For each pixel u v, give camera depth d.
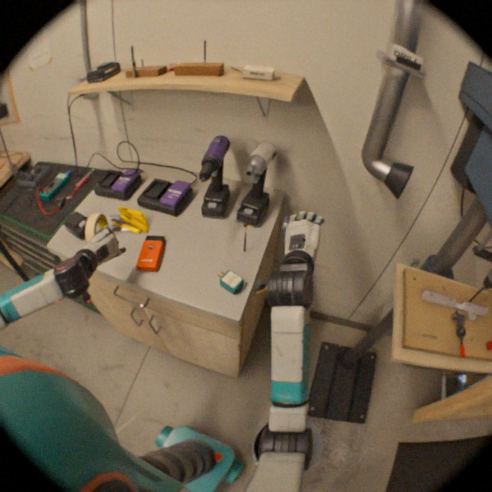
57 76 0.835
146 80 0.637
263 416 1.311
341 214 1.055
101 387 1.313
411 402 1.327
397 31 0.421
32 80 0.853
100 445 0.058
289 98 0.569
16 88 0.896
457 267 1.030
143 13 0.599
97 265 0.589
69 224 0.833
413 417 1.251
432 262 0.765
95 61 0.770
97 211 0.941
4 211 0.984
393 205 0.939
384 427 1.241
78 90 0.660
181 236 0.883
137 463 0.278
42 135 1.155
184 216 0.940
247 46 0.662
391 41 0.457
